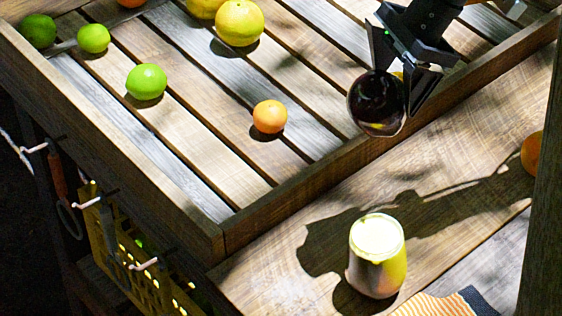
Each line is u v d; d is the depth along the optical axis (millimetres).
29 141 1932
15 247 2465
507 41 1766
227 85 1764
